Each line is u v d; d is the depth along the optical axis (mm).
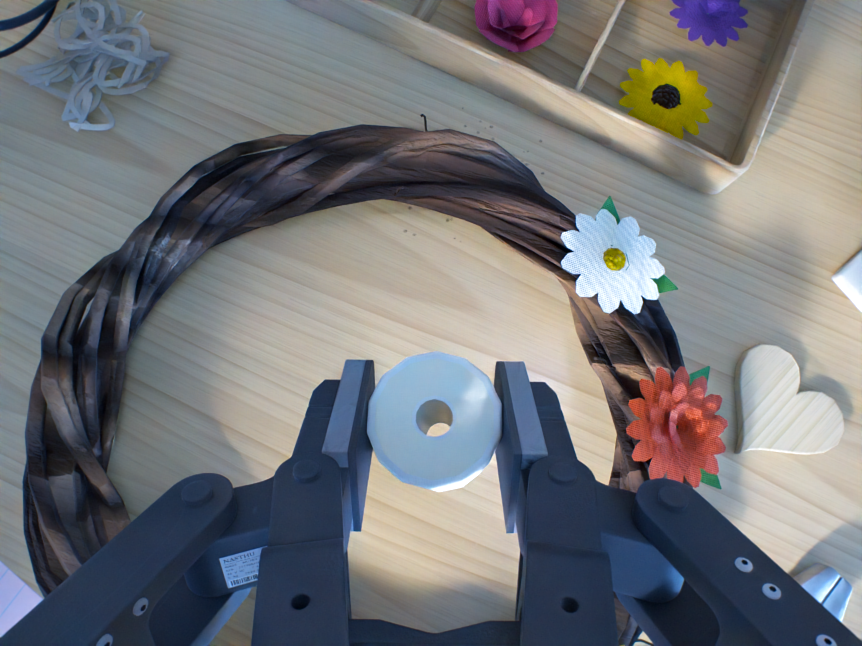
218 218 252
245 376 270
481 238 287
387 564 254
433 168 258
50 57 303
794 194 296
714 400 225
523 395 128
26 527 225
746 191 295
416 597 251
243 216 261
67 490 229
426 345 275
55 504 224
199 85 301
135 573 85
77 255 280
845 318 282
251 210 260
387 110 300
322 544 85
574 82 302
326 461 107
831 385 275
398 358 273
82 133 294
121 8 305
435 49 289
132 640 82
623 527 100
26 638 75
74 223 284
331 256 283
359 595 251
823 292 285
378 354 273
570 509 97
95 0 302
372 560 254
